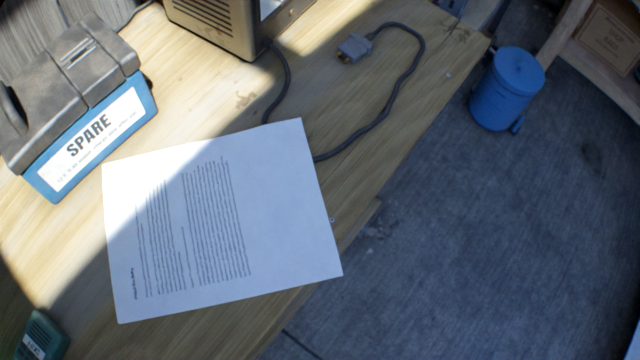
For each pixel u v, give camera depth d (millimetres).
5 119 408
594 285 1421
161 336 464
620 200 1577
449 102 1678
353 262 1397
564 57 1631
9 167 389
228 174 548
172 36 634
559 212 1528
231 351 465
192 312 478
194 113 581
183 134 567
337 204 545
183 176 543
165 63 612
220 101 591
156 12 653
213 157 556
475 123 1650
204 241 512
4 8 438
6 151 392
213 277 496
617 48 1451
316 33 653
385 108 603
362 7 685
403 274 1393
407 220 1468
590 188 1584
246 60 608
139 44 624
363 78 625
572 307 1383
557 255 1458
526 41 1874
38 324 417
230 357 462
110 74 443
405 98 617
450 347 1308
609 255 1474
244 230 521
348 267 1389
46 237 493
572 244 1480
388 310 1344
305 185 550
